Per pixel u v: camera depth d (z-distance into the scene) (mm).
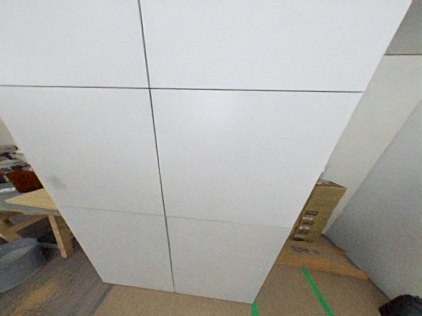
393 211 752
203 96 247
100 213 432
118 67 240
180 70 233
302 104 237
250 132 268
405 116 732
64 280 747
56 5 210
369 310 674
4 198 608
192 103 255
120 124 288
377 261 798
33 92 276
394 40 532
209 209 376
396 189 749
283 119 251
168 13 201
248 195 340
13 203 572
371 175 878
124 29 215
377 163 852
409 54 621
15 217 1159
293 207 343
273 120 254
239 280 535
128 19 209
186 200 369
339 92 230
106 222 451
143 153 315
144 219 424
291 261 855
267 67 219
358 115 752
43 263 823
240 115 256
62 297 673
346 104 231
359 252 898
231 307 662
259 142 276
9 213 1001
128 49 226
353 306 687
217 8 194
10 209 535
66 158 345
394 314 610
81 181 376
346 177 927
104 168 347
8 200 571
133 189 370
